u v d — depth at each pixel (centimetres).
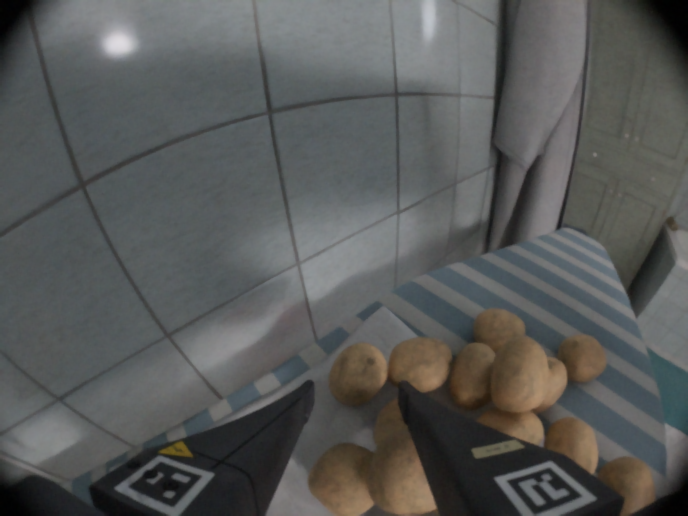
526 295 26.3
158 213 16.7
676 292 69.7
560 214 50.0
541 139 35.6
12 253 9.3
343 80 21.3
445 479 5.6
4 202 8.0
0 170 7.2
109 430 19.1
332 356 23.4
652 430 10.3
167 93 13.2
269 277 26.5
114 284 16.1
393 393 20.0
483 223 59.3
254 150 19.7
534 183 45.6
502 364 13.3
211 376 26.6
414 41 23.4
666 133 64.5
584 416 14.1
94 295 15.1
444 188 40.8
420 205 37.9
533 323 23.1
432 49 25.5
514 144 39.5
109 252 15.0
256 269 25.0
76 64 8.1
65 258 12.5
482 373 15.5
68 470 15.7
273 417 9.1
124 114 11.9
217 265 22.1
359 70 21.7
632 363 15.9
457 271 30.9
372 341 24.4
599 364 14.5
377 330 25.3
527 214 49.6
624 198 101.4
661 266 83.1
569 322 22.1
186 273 20.3
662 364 73.9
